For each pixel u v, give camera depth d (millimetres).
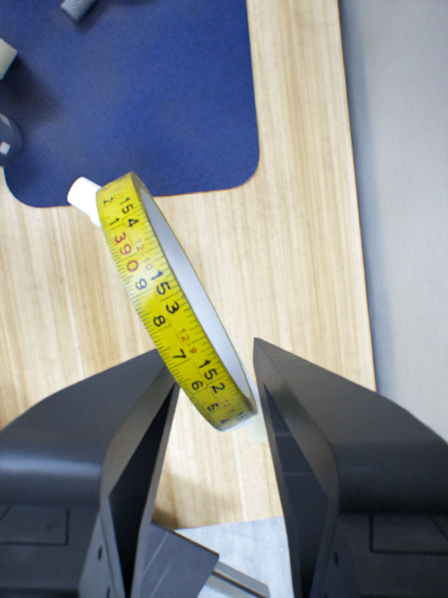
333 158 376
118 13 359
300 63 368
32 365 392
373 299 417
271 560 1378
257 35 365
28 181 372
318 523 99
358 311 390
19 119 367
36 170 371
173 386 128
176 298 107
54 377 394
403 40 297
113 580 80
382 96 340
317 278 386
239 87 366
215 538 1368
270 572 1382
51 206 375
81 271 384
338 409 85
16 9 358
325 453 74
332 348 393
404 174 322
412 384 357
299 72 368
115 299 387
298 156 376
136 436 89
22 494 70
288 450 112
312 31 365
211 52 363
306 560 96
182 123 368
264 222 381
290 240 383
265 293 387
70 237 381
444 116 262
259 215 380
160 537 361
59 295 386
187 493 406
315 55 367
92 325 389
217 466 404
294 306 389
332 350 393
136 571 98
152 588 366
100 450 71
